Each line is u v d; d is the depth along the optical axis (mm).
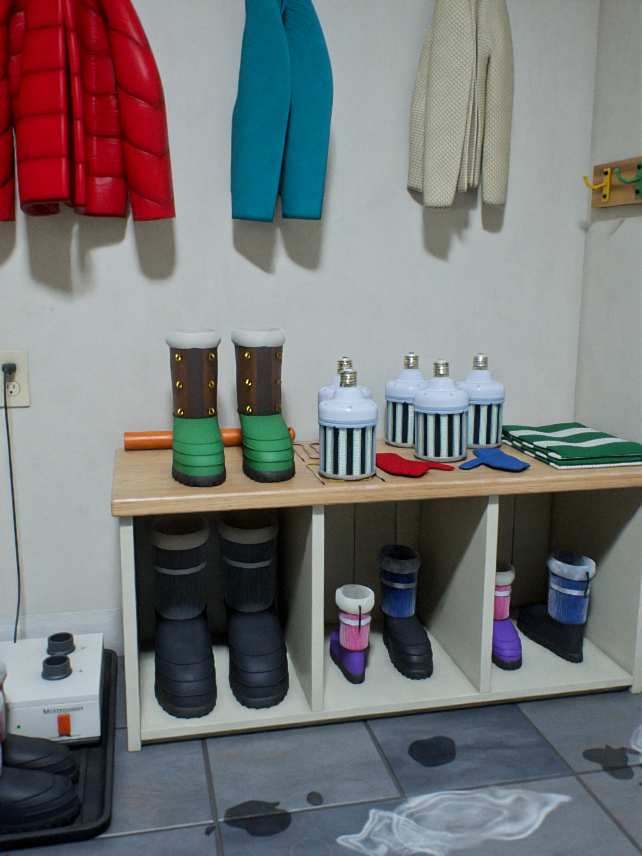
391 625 1743
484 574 1565
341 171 1756
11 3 1492
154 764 1441
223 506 1410
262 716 1524
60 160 1456
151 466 1592
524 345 1918
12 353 1677
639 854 1227
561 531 1945
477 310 1878
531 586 2011
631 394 1744
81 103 1470
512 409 1941
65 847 1235
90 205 1593
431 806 1334
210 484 1444
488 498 1536
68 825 1277
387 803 1340
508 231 1859
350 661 1642
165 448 1738
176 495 1395
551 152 1847
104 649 1803
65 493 1756
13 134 1609
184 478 1454
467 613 1654
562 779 1406
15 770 1283
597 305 1859
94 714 1460
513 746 1501
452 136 1665
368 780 1400
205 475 1443
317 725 1565
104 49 1557
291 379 1815
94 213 1599
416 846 1242
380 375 1857
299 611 1622
